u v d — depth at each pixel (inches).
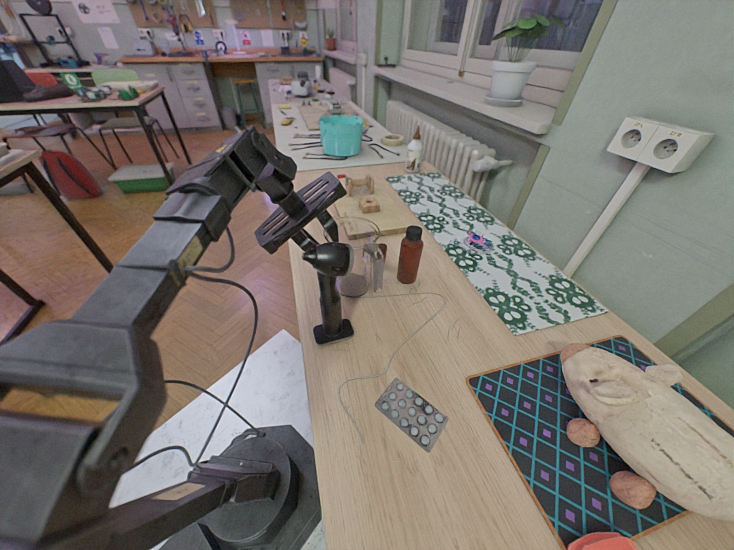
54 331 6.08
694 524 11.79
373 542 11.26
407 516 11.88
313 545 16.10
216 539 15.99
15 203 89.69
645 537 11.47
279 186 13.80
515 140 44.74
